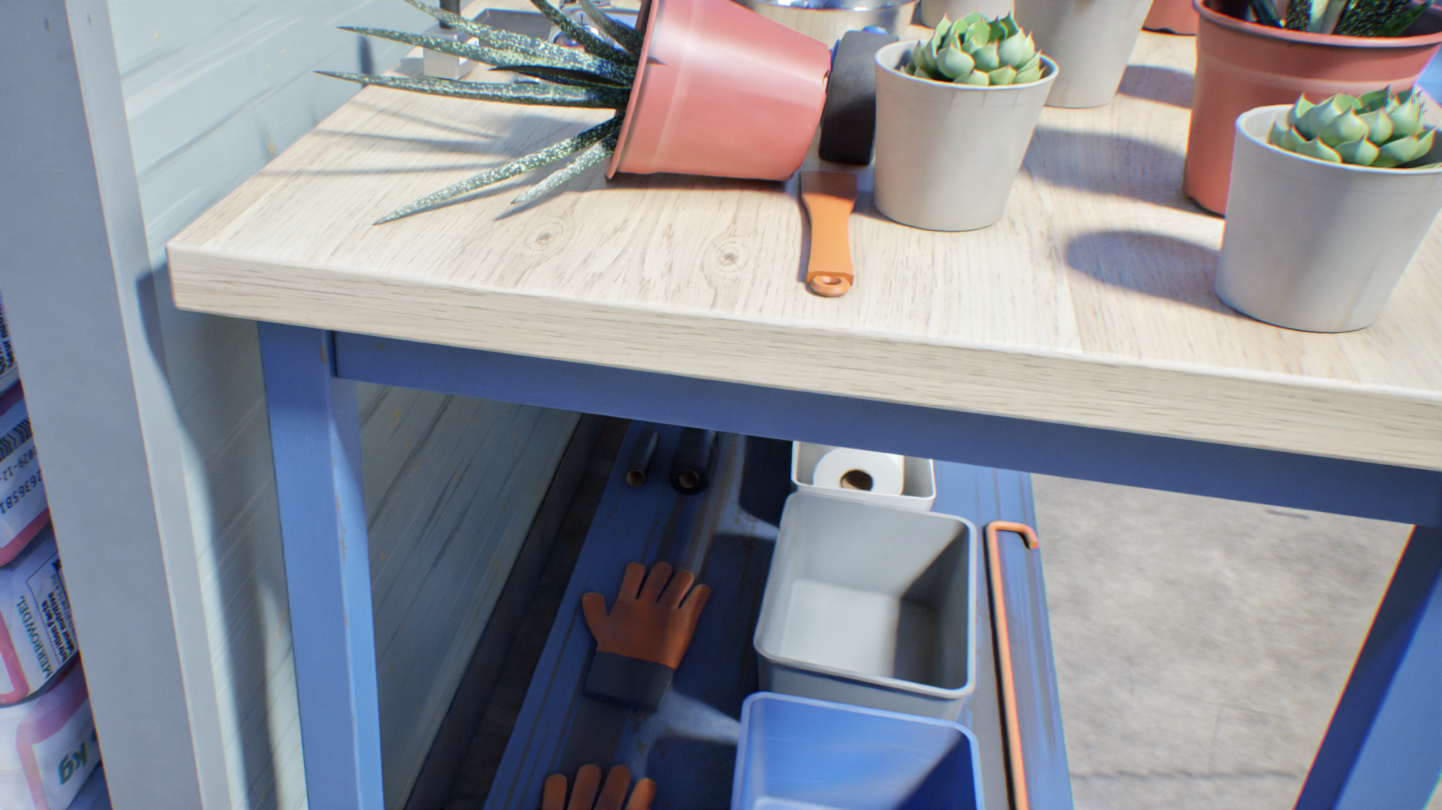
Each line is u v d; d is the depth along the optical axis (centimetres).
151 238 71.8
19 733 96.1
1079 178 77.6
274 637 96.5
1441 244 69.8
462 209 71.9
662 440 186.1
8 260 69.2
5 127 65.2
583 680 142.8
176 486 77.3
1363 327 60.9
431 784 145.5
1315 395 57.3
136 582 79.0
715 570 160.2
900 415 66.4
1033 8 86.8
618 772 129.9
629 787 129.8
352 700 84.7
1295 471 63.2
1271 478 63.7
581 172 77.3
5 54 63.2
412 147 80.3
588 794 127.4
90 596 80.4
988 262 67.0
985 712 140.3
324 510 77.2
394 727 130.0
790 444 185.9
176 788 87.6
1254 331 60.8
